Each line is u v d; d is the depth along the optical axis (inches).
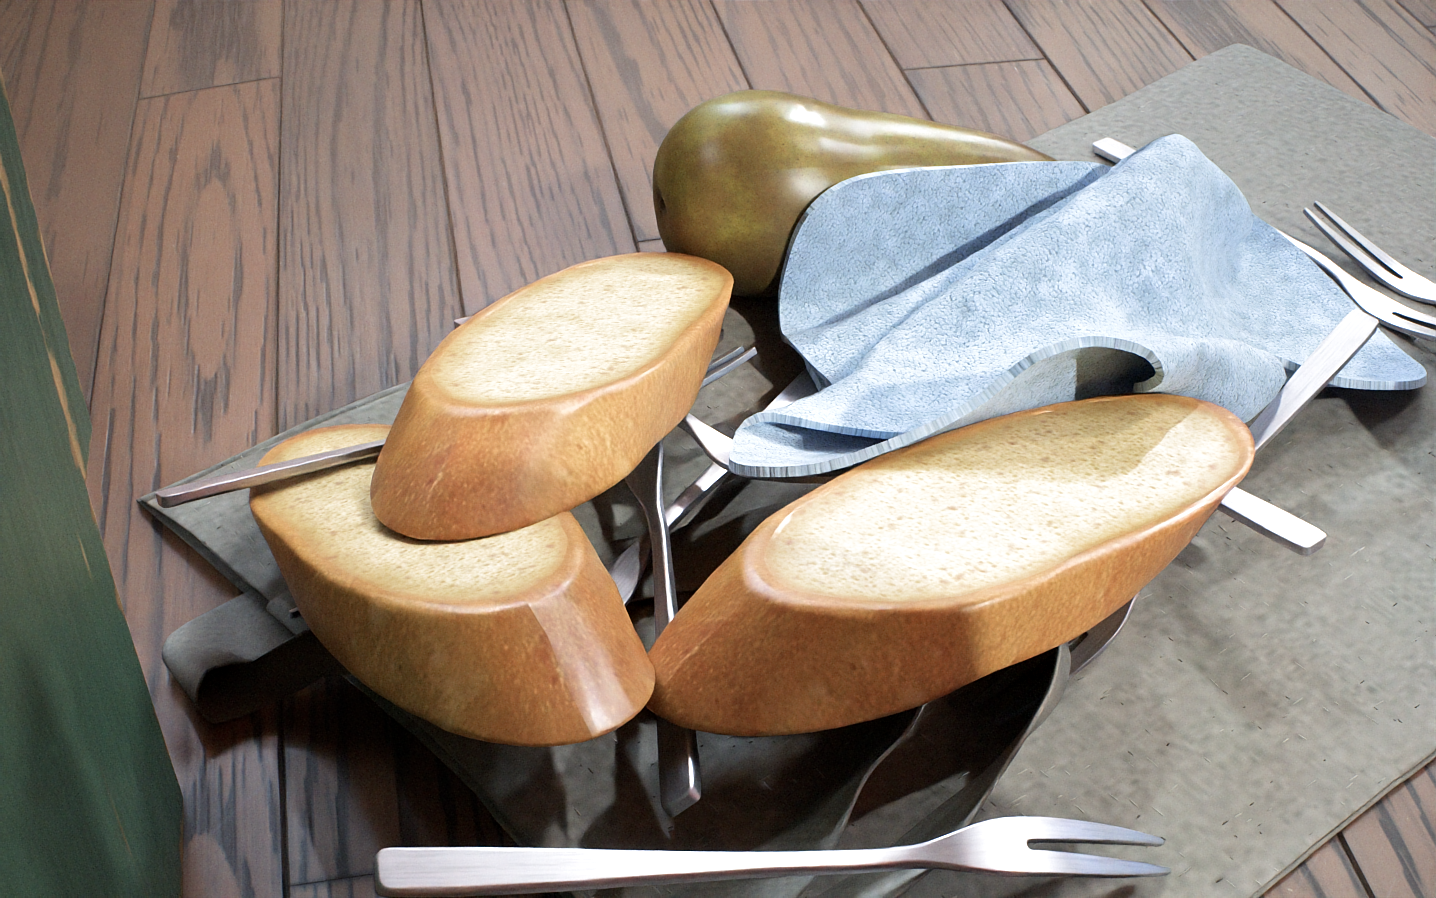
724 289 19.68
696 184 20.37
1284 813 15.88
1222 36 27.52
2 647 10.84
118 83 27.30
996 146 21.02
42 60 28.18
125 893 13.30
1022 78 26.37
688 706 15.16
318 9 28.91
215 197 24.44
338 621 15.57
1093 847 15.62
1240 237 21.73
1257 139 24.66
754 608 15.21
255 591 18.32
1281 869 15.47
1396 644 17.34
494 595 15.07
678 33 27.63
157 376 21.35
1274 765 16.26
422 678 14.84
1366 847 15.74
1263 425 18.35
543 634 14.82
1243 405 18.10
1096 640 17.36
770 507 18.88
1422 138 24.91
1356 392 20.31
